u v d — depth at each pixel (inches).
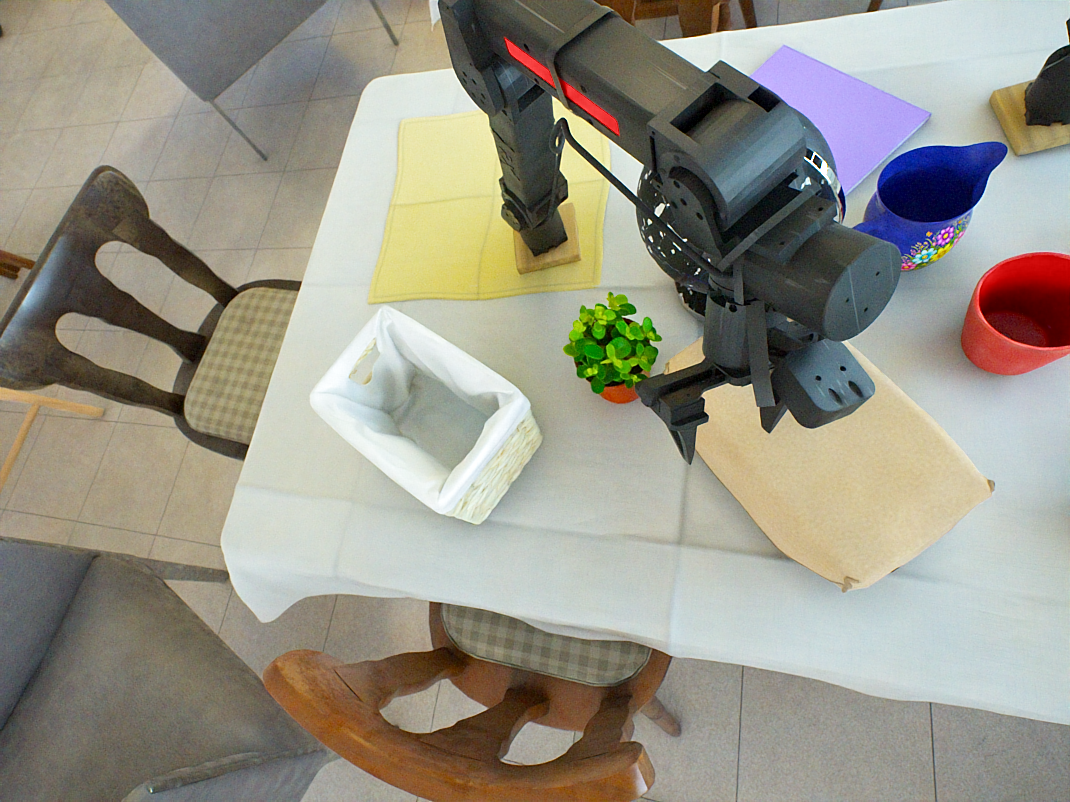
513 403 26.61
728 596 26.64
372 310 38.02
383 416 32.32
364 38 95.94
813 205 14.61
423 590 30.86
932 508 19.95
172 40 74.92
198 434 54.01
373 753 26.82
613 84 15.41
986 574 24.27
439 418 33.36
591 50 15.94
